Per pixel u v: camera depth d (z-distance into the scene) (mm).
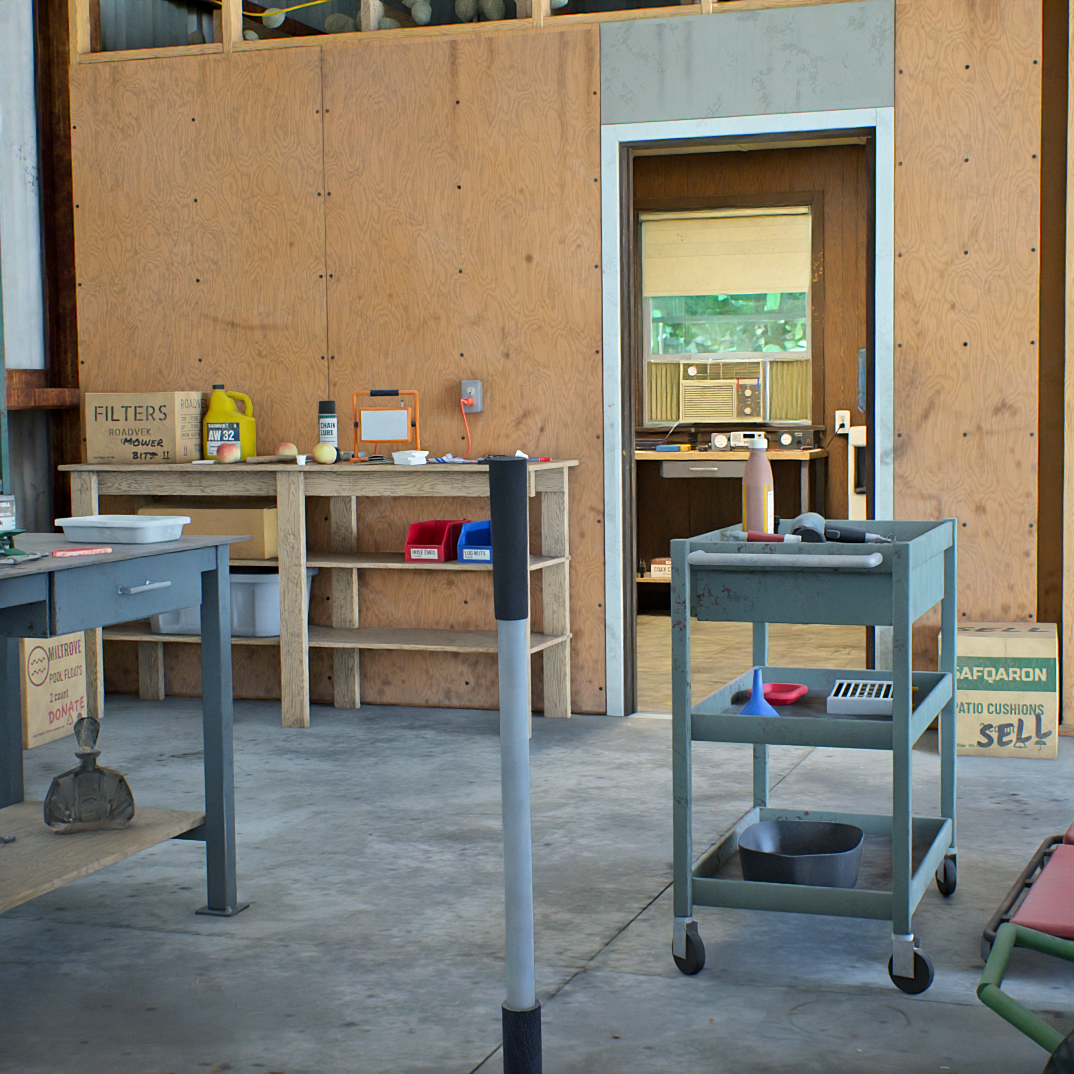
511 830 1791
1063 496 6221
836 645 8615
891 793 5409
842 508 9787
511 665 1765
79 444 7594
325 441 6867
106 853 3886
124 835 4045
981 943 3771
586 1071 3208
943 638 4239
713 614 3774
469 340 6838
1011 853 4690
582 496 6742
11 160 7300
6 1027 3478
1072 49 6107
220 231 7130
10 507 4135
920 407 6333
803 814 4360
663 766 5843
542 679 6844
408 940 3996
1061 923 3668
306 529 7107
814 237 9712
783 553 3644
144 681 7289
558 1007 3545
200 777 5765
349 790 5542
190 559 4025
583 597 6770
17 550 3762
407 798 5420
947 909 4188
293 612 6585
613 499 6702
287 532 6569
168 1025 3474
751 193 9815
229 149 7092
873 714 3950
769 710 3818
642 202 9993
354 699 7005
